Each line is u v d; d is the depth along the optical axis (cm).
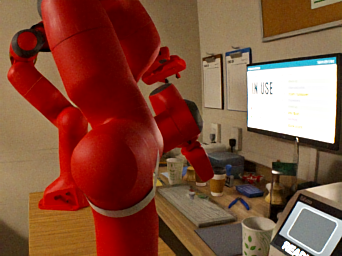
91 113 50.4
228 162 128.4
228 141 159.7
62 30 43.2
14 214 187.2
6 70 171.7
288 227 54.1
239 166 129.6
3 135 178.1
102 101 46.8
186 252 150.9
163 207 105.5
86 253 80.2
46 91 105.9
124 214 42.7
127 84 45.6
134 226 44.7
